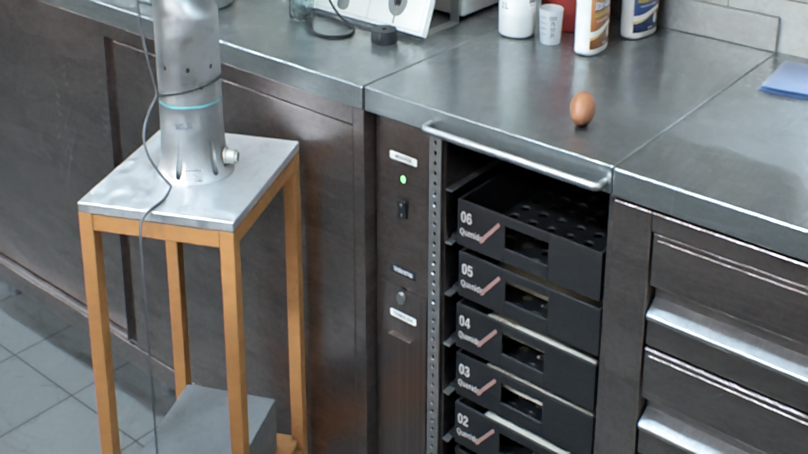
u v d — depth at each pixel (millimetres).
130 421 2907
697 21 2388
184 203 1977
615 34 2398
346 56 2251
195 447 2215
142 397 3003
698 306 1753
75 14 2695
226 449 2210
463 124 1949
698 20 2386
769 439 1693
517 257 2012
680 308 1773
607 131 1894
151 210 1947
